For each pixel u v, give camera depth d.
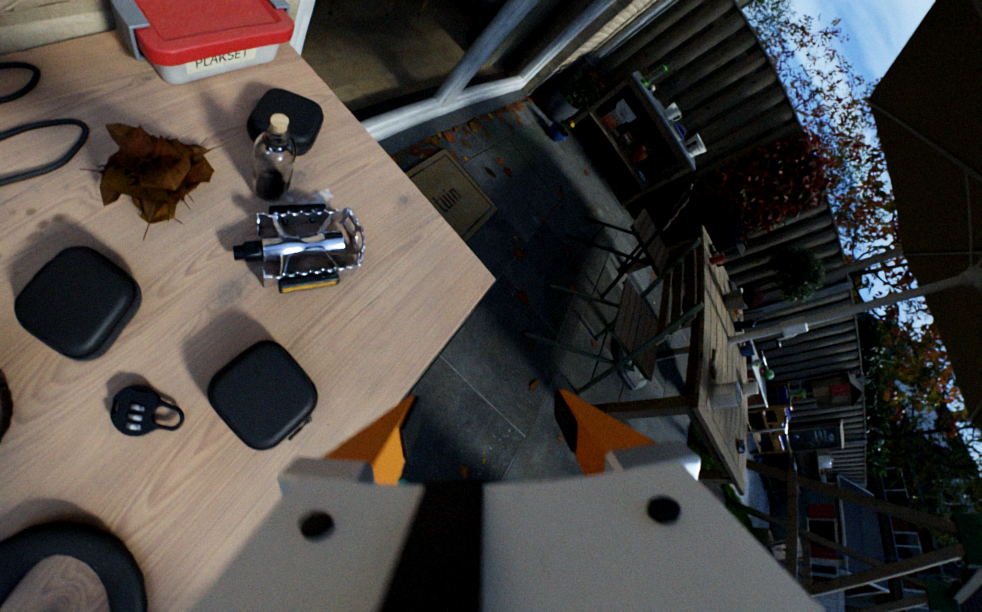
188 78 0.238
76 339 0.135
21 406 0.116
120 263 0.183
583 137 2.967
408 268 0.367
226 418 0.193
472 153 1.823
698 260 1.917
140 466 0.159
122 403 0.158
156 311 0.196
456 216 1.573
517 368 1.559
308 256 0.296
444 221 0.420
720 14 1.819
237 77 0.282
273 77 0.312
